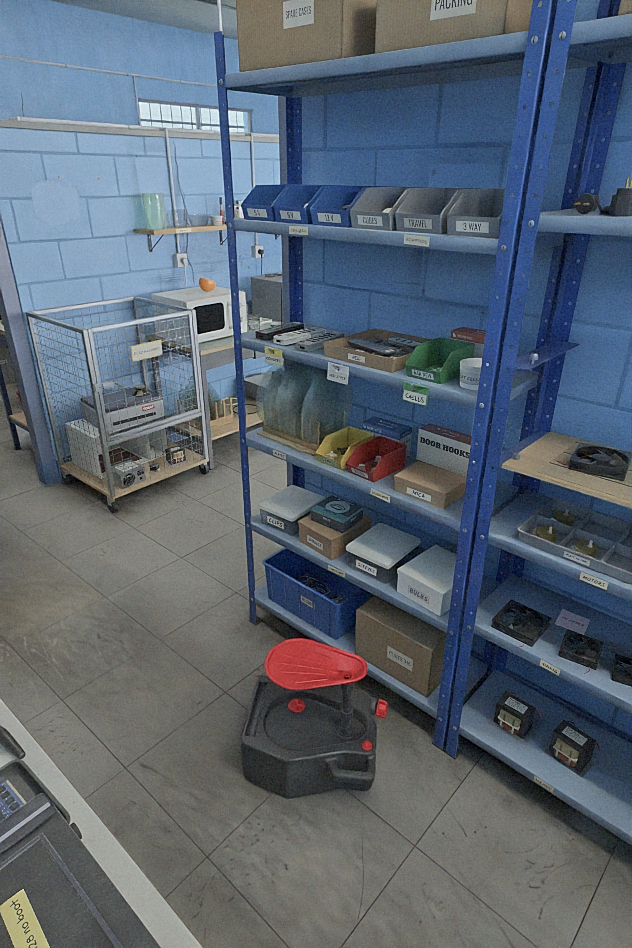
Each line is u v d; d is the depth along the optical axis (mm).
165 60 5973
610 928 1519
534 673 2005
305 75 1467
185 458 3614
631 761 1769
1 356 5128
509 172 1223
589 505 1683
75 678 2228
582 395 1593
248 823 1740
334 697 1925
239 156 3863
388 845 1686
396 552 1941
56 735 2007
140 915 783
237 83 1613
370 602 2083
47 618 2524
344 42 1398
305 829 1724
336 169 1867
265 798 1806
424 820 1750
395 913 1538
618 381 1522
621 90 1326
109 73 5625
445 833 1717
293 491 2308
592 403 1584
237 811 1771
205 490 3528
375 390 2054
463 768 1899
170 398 4028
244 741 1778
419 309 1834
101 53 5527
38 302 3212
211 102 6464
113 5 5223
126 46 5668
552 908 1555
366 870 1628
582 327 1537
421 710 2098
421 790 1832
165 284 3741
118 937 606
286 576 2248
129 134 3292
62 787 939
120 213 3396
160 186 3525
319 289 2071
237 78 1608
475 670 2075
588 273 1485
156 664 2287
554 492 1739
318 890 1584
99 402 2995
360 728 1874
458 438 1775
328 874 1618
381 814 1764
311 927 1511
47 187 3077
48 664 2291
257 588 2700
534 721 1889
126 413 3399
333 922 1520
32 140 2969
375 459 1920
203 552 2956
